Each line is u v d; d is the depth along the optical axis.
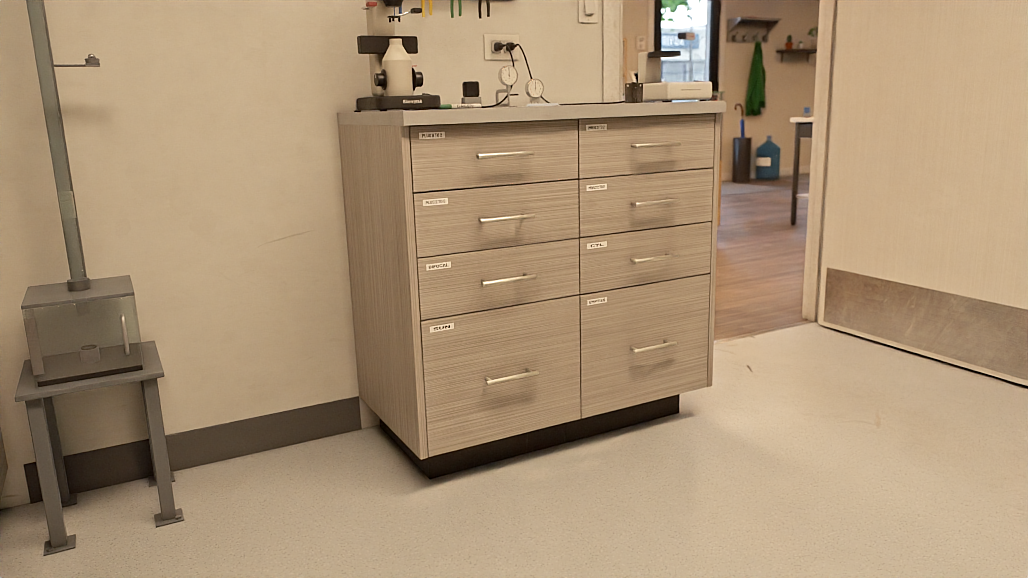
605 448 2.064
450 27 2.147
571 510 1.755
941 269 2.584
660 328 2.080
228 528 1.724
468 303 1.790
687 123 1.994
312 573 1.546
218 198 1.943
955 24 2.437
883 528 1.643
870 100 2.747
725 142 8.586
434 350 1.771
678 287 2.083
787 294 3.614
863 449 2.011
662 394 2.127
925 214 2.611
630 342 2.040
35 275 1.786
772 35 8.621
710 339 2.175
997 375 2.456
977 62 2.389
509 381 1.883
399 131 1.644
